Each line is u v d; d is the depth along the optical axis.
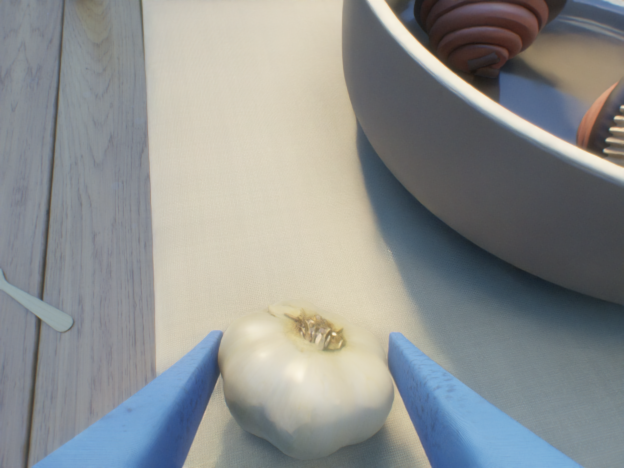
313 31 0.237
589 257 0.114
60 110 0.606
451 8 0.176
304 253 0.158
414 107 0.122
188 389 0.084
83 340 0.432
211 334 0.115
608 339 0.148
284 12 0.245
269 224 0.164
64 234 0.497
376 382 0.102
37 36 0.691
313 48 0.228
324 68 0.220
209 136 0.187
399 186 0.180
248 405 0.094
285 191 0.174
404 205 0.174
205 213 0.165
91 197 0.528
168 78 0.206
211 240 0.159
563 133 0.190
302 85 0.211
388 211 0.172
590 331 0.149
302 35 0.234
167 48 0.219
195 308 0.143
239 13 0.241
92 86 0.637
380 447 0.124
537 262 0.128
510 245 0.129
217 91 0.204
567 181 0.100
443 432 0.074
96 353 0.426
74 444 0.061
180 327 0.139
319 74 0.217
